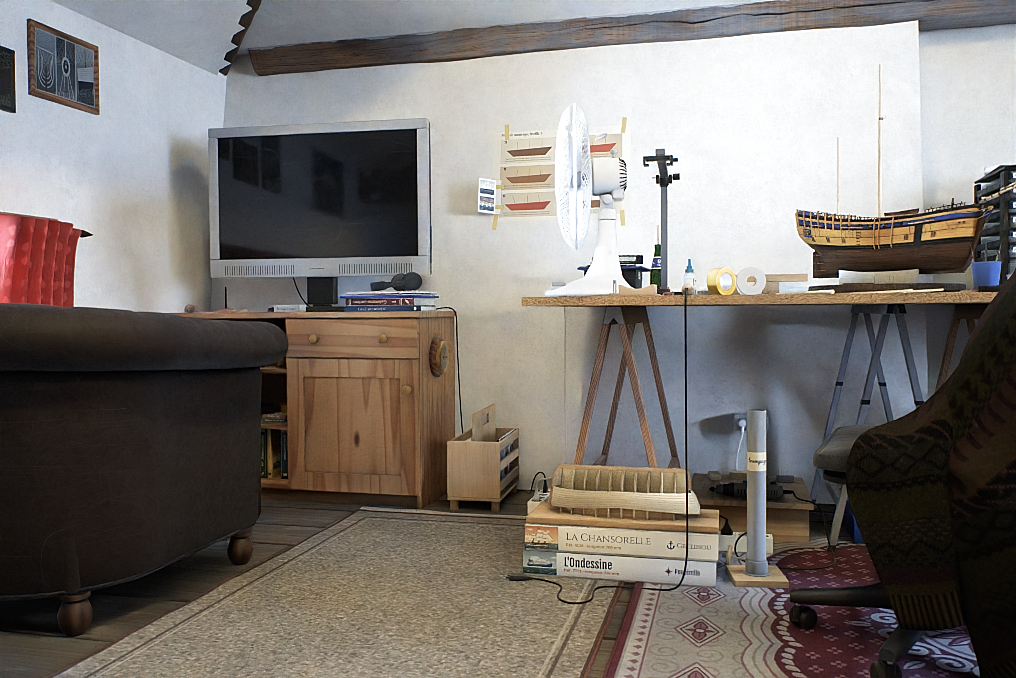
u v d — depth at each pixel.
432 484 3.322
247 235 3.573
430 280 3.758
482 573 2.399
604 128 3.643
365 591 2.251
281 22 3.856
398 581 2.333
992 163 3.499
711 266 3.464
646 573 2.298
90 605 2.002
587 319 3.565
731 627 1.981
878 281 2.674
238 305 3.980
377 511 3.148
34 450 1.914
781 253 3.402
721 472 3.360
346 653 1.847
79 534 1.971
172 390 2.160
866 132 3.377
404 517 3.054
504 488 3.322
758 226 3.437
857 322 3.301
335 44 3.968
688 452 3.400
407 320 3.174
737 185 3.477
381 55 3.913
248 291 3.976
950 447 1.604
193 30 3.612
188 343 2.068
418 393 3.178
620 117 3.632
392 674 1.740
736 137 3.501
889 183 3.333
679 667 1.763
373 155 3.464
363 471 3.245
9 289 2.741
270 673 1.749
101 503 1.994
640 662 1.788
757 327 3.391
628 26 3.634
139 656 1.839
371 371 3.216
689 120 3.557
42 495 1.929
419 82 3.886
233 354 2.265
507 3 3.619
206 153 3.986
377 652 1.852
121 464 2.021
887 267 2.628
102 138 3.326
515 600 2.175
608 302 2.304
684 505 2.328
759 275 2.299
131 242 3.488
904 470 1.621
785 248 3.401
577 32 3.685
